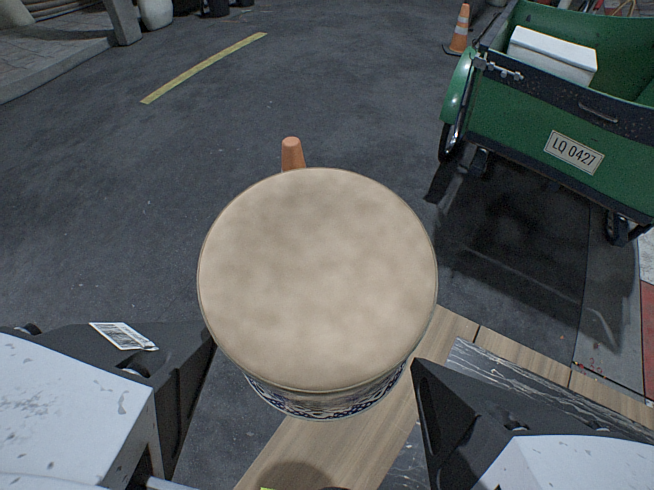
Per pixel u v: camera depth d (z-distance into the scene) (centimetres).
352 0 364.5
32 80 264.0
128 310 125.5
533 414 7.3
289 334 7.9
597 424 6.7
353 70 236.2
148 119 207.8
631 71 133.4
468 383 9.7
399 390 34.9
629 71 133.8
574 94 81.4
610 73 138.4
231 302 8.2
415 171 169.2
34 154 197.1
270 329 8.0
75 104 237.1
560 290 126.6
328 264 8.7
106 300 128.0
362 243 8.9
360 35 282.5
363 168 170.7
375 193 9.4
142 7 307.9
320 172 9.7
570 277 130.1
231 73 239.8
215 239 8.9
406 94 215.1
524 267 134.3
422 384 11.0
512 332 117.4
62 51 297.1
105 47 312.5
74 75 279.1
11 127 224.6
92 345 6.2
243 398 106.7
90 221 154.6
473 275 133.0
